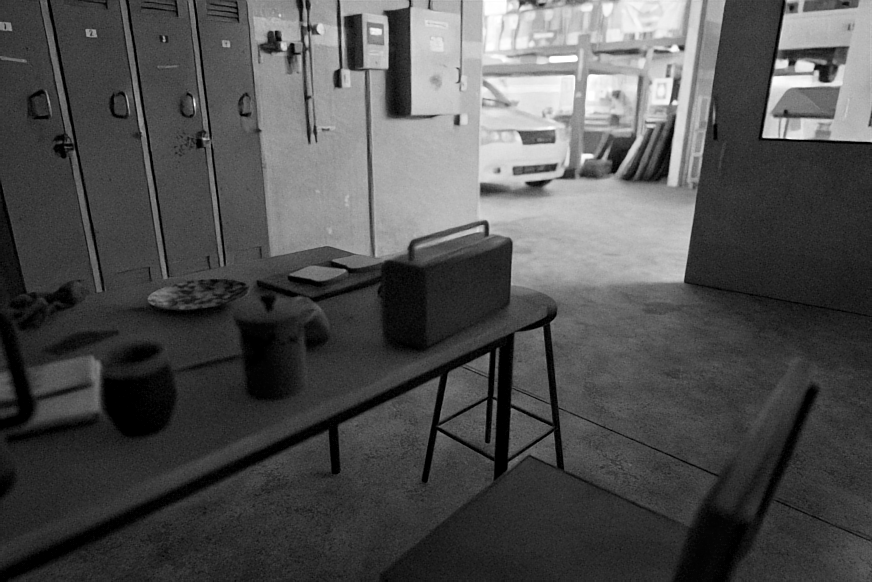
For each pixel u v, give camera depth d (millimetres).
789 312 3314
